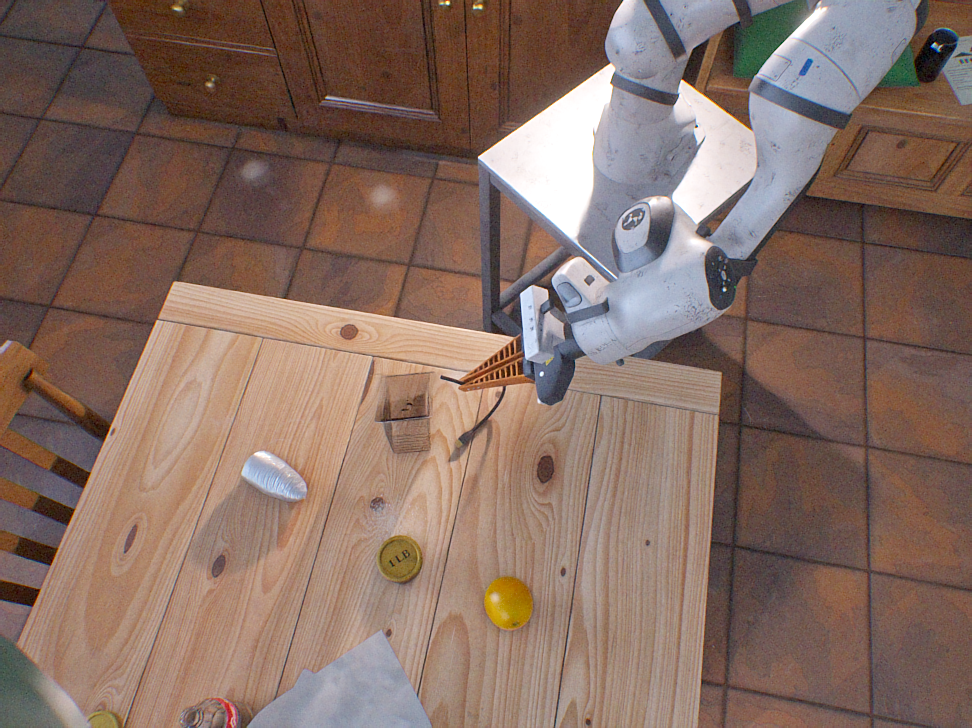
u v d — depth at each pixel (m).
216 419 1.215
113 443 1.199
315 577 1.110
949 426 2.016
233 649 1.068
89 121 2.477
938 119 1.891
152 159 2.410
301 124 2.349
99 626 1.082
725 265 0.881
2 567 1.872
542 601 1.094
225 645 1.071
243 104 2.321
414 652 1.065
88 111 2.495
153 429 1.208
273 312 1.298
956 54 1.966
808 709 1.728
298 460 1.186
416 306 2.178
